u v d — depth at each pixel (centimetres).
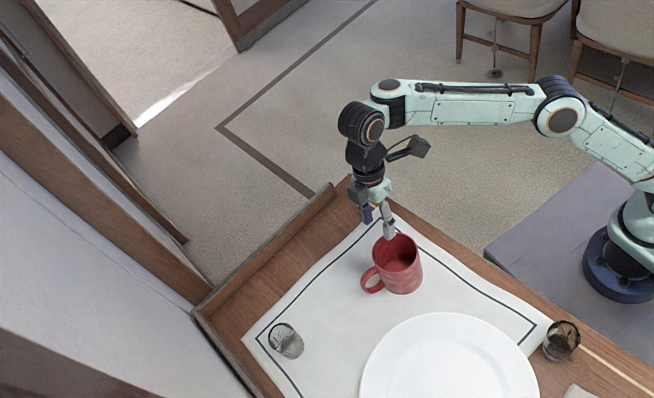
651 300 82.3
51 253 45.7
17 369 17.8
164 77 320.6
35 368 19.0
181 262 93.6
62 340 32.0
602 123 55.6
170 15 380.7
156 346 52.2
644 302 82.4
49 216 56.5
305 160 230.7
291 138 243.8
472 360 70.0
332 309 82.9
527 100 54.2
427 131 218.7
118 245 80.7
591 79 186.6
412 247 78.8
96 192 72.6
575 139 57.5
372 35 279.0
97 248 67.9
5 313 27.5
